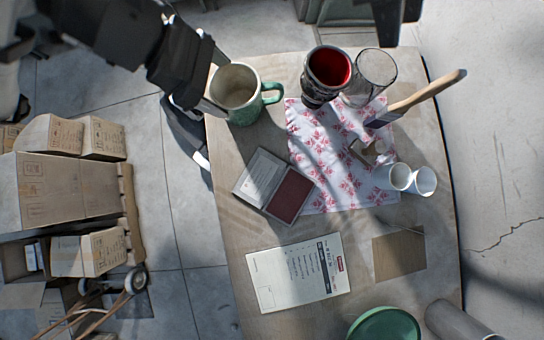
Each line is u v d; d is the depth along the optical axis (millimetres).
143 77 1243
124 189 1100
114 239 982
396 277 344
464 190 338
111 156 1075
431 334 338
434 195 351
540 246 217
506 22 213
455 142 343
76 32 113
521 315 243
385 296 342
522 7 192
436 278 343
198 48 200
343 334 338
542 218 213
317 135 355
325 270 342
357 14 1168
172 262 1187
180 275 1184
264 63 362
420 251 346
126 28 127
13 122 168
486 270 301
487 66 254
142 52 147
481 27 247
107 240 931
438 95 362
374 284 343
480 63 263
